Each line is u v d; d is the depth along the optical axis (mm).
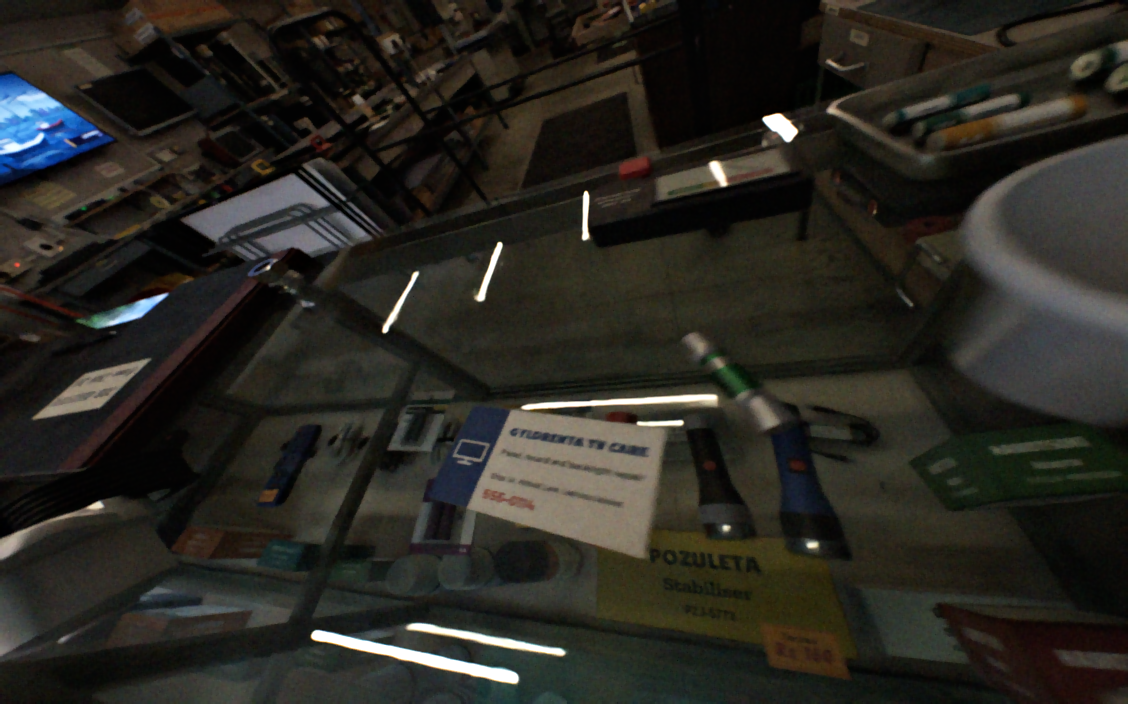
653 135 2443
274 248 2017
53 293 2207
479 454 157
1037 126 163
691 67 985
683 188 201
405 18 7355
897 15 589
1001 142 150
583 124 3104
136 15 2940
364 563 542
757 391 123
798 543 262
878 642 347
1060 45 190
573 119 3300
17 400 434
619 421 371
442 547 382
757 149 198
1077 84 183
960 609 214
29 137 2440
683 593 352
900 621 341
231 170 3434
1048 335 80
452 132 3247
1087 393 85
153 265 2989
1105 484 194
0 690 185
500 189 2740
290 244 1979
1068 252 111
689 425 358
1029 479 205
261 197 1711
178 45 2990
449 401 525
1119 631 163
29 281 2404
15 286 2350
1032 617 185
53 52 2739
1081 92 179
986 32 463
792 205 185
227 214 1821
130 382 302
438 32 5763
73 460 242
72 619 132
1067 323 74
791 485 293
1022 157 160
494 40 4163
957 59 506
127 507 159
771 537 357
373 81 5331
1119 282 112
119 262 2487
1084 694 155
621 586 372
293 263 403
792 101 1755
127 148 3003
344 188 1677
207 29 3230
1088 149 88
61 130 2580
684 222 202
